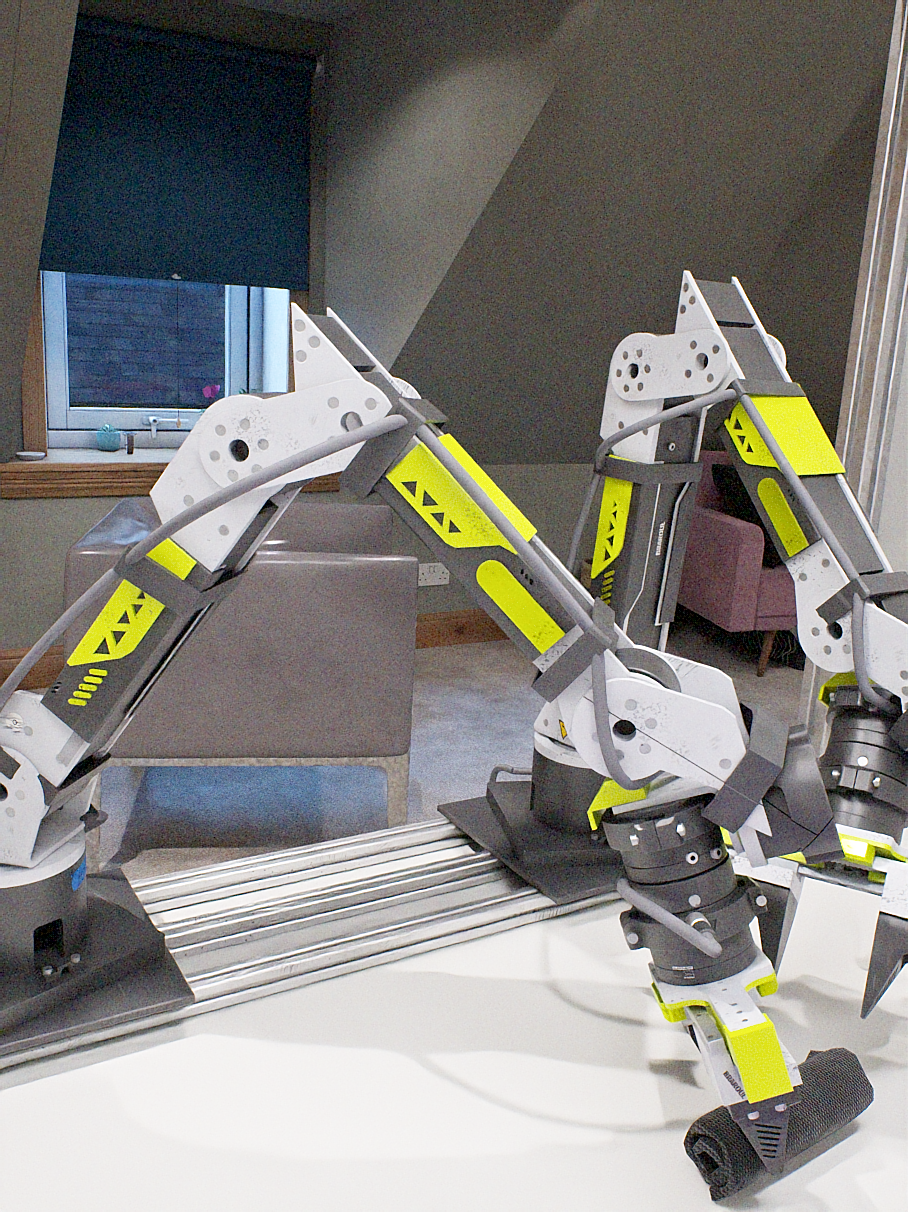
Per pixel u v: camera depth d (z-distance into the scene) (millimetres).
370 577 2152
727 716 536
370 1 3278
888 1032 725
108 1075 642
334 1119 616
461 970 769
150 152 3316
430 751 3097
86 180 3244
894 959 633
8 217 2408
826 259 3494
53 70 2117
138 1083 636
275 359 3823
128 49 3221
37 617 3403
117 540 2238
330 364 544
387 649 2192
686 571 4184
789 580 3876
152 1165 575
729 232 3216
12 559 3325
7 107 2161
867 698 676
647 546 832
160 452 3694
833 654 695
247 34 3420
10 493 3265
